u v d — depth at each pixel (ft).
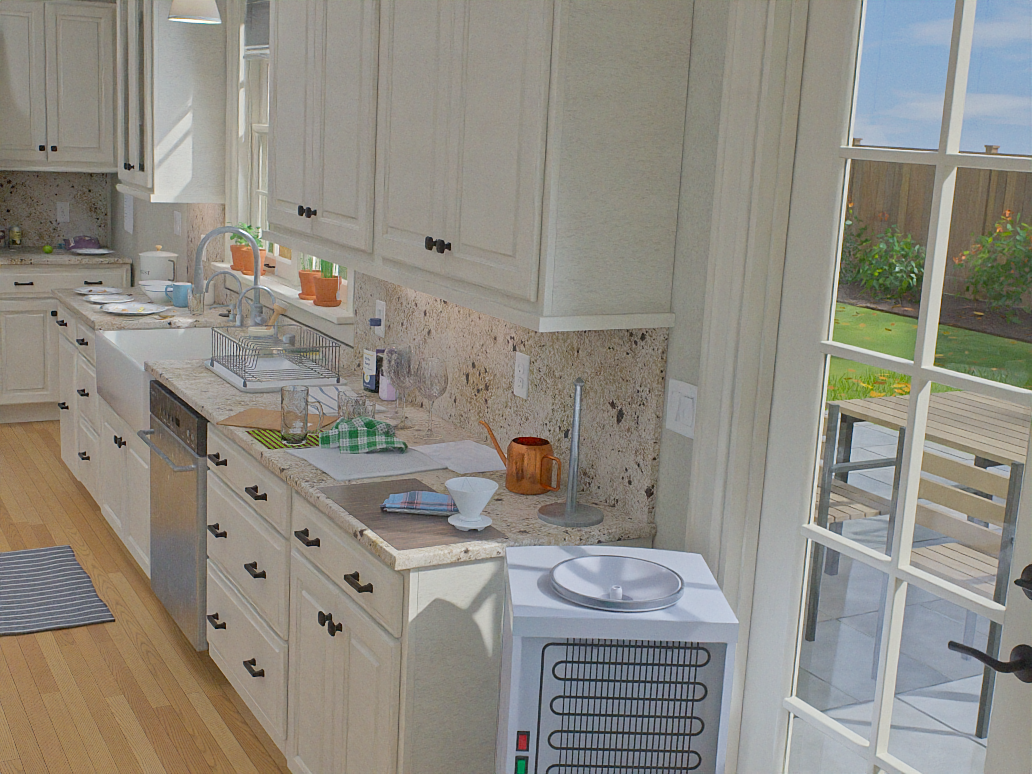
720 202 8.594
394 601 8.762
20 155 23.198
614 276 8.950
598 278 8.889
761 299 8.532
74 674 13.416
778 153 8.356
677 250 9.140
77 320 18.318
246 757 11.904
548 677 7.643
